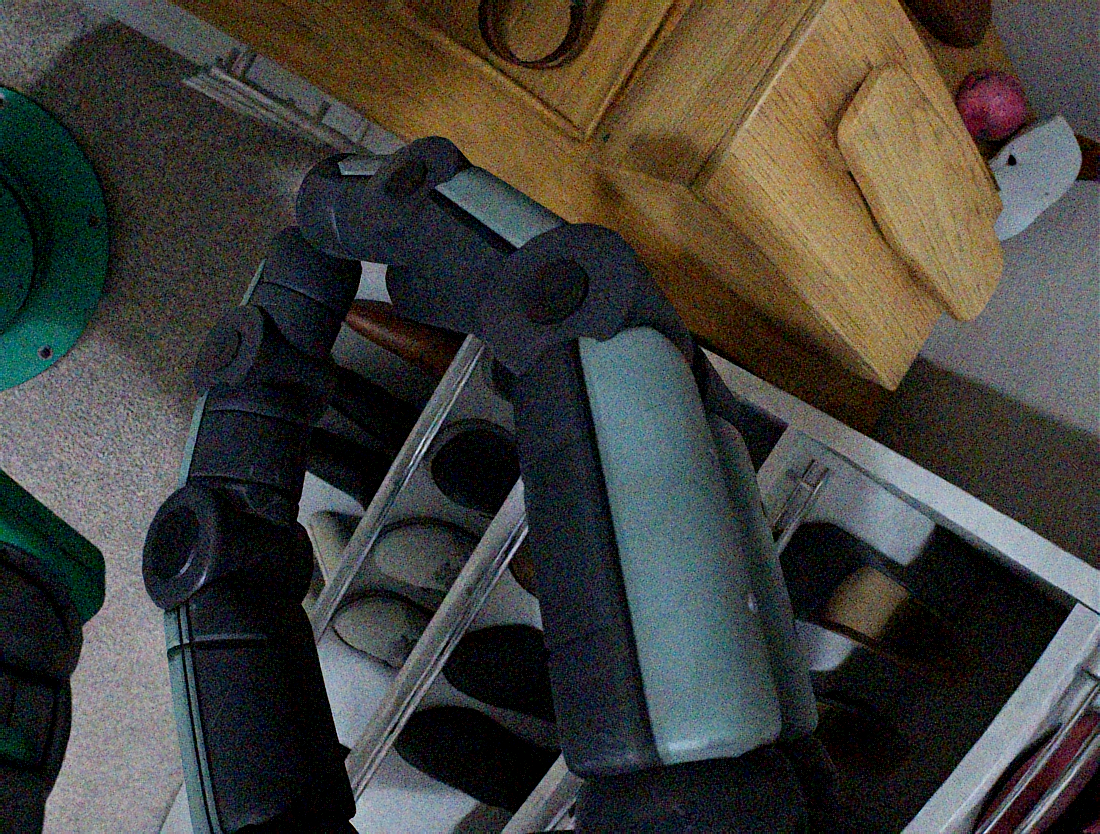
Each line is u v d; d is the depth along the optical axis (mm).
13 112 900
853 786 679
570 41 412
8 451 1140
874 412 780
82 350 1147
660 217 490
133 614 1400
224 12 330
